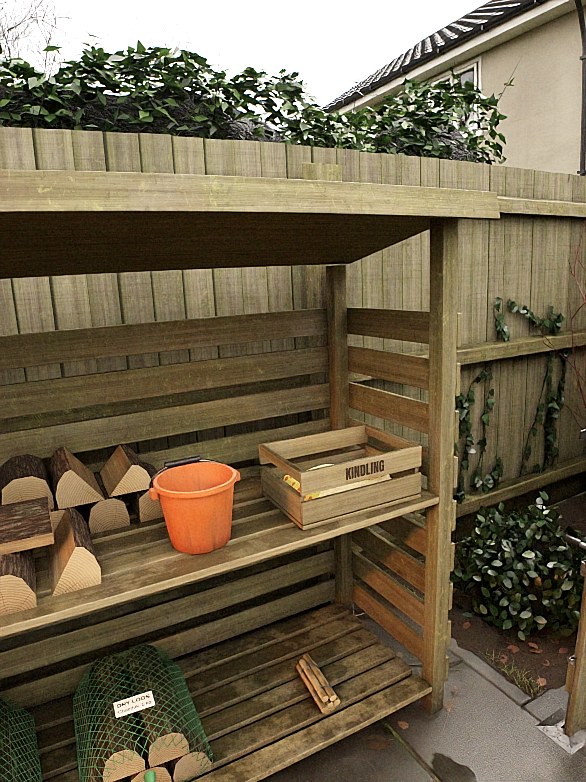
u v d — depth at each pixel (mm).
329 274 1712
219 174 1688
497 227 2324
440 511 1399
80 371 1590
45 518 1045
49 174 763
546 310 2585
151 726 1235
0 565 971
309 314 1730
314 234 1308
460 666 1740
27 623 931
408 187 1078
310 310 1729
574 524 2647
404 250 2098
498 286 2389
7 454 1365
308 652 1701
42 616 943
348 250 1551
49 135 1436
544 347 2551
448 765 1370
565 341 2625
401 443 1413
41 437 1399
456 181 2163
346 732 1382
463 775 1336
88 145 1488
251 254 1431
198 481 1270
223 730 1405
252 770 1275
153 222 1031
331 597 1991
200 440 1821
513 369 2536
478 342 2388
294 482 1410
